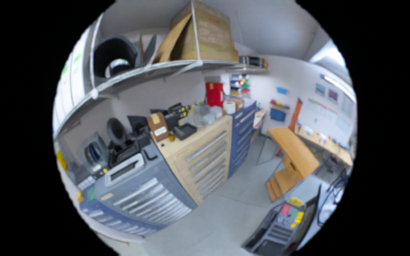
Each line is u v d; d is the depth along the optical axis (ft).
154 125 2.190
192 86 4.482
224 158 3.834
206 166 3.027
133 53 0.993
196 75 4.393
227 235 2.593
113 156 1.806
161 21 1.769
